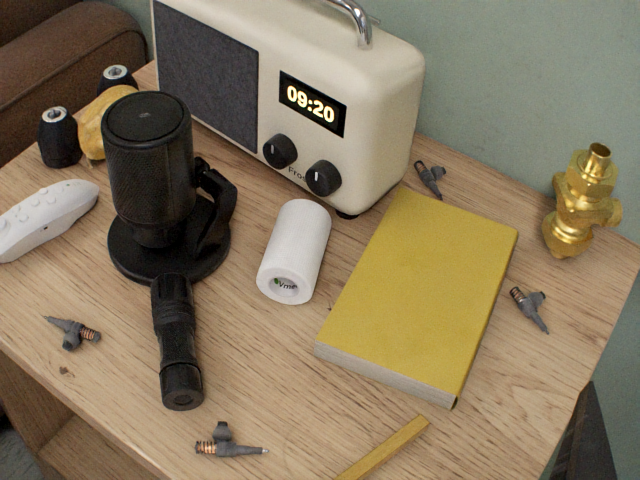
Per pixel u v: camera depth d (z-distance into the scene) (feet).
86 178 2.172
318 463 1.615
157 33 2.120
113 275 1.933
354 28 1.869
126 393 1.701
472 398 1.748
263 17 1.883
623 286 2.011
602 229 2.159
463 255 1.956
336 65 1.765
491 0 1.947
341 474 1.565
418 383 1.700
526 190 2.249
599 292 1.991
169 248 1.957
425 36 2.161
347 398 1.733
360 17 1.749
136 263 1.916
